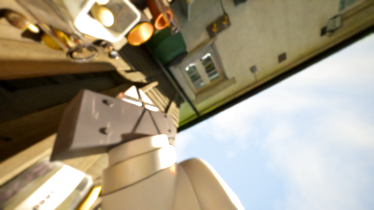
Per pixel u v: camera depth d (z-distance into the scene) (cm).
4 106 19.6
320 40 147.9
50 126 19.8
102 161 31.8
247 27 140.0
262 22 136.7
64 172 14.5
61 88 31.0
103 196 6.3
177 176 8.6
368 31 124.1
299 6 126.5
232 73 175.5
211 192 7.7
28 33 21.2
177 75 175.8
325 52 144.6
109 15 26.8
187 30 141.4
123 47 88.6
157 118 13.7
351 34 136.2
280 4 125.8
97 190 17.0
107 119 7.3
